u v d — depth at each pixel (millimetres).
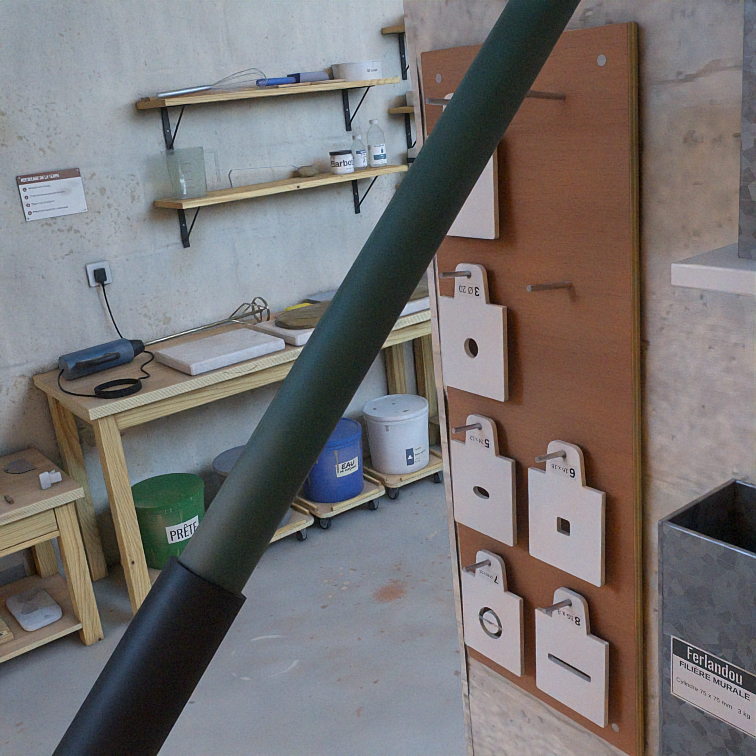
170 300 3348
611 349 750
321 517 3425
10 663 2845
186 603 295
